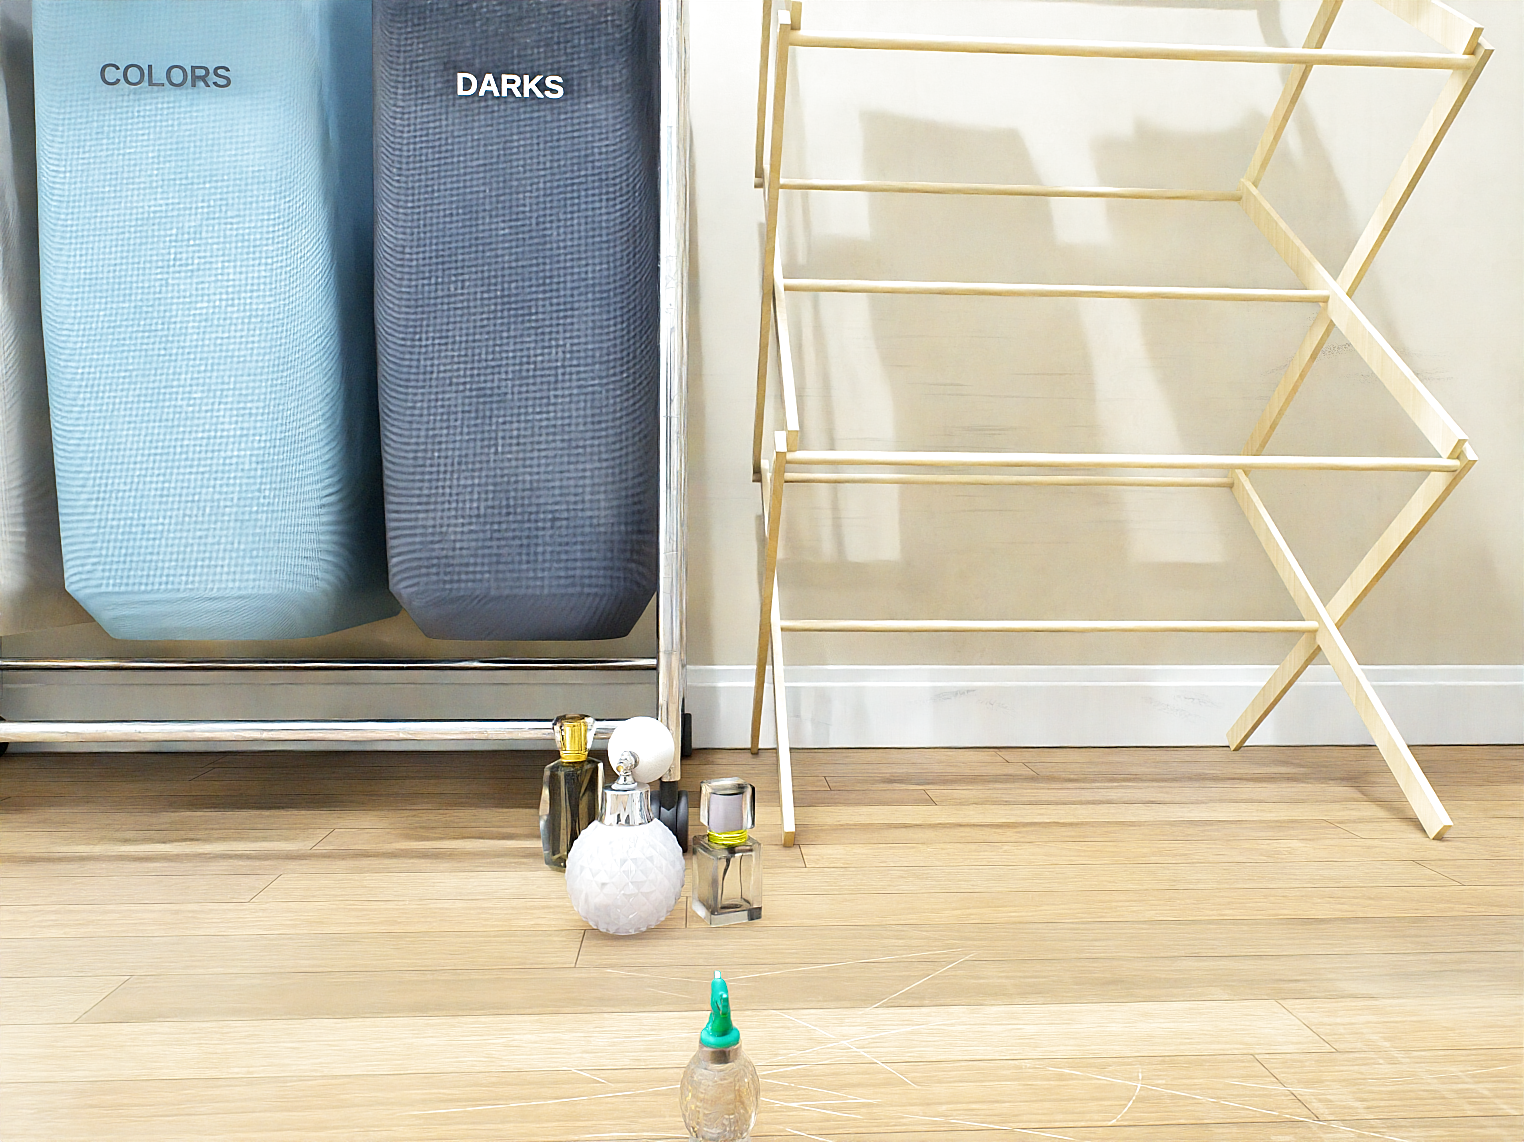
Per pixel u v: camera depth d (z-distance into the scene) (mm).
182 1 771
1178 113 1201
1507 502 1247
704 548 1192
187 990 567
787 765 861
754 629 1200
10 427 808
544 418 799
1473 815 938
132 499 787
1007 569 1214
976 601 1214
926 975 593
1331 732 1233
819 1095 467
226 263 779
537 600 811
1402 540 913
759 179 1136
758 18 1168
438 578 802
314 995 562
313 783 1022
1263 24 1202
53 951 617
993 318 1199
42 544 850
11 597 823
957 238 1193
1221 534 1228
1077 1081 480
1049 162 1195
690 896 717
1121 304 1208
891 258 1189
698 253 1176
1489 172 1226
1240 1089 475
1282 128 1115
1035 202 1196
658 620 784
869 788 1019
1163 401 1216
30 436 830
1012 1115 452
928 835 864
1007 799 981
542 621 824
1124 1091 472
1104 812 939
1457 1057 505
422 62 781
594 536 807
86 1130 436
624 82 791
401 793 987
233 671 1140
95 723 764
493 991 569
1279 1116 453
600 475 804
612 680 1185
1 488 805
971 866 786
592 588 810
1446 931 665
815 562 1201
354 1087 471
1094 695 1213
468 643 1181
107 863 777
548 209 791
